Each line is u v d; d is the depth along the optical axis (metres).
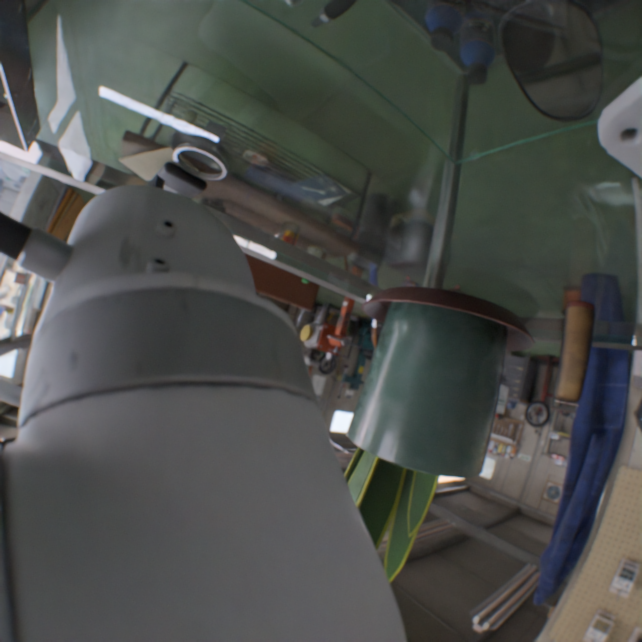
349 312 1.964
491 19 0.306
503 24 0.164
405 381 0.221
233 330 0.057
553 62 0.174
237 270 0.095
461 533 3.092
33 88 0.075
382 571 0.052
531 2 0.136
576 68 0.167
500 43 0.183
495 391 0.219
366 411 0.239
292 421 0.054
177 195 0.090
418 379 0.215
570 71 0.173
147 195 0.080
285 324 0.074
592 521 0.816
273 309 0.072
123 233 0.067
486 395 0.211
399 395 0.220
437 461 0.197
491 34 0.298
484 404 0.210
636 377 0.733
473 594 2.007
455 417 0.203
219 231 0.096
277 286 1.548
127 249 0.065
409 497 0.283
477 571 2.401
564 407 3.809
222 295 0.060
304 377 0.070
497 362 0.219
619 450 0.847
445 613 1.747
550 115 0.228
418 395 0.212
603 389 0.977
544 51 0.169
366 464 0.256
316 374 5.930
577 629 0.650
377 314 0.318
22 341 2.649
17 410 2.680
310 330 2.083
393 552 0.282
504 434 4.954
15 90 0.063
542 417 4.493
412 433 0.206
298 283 1.608
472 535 3.025
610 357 0.982
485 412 0.210
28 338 2.856
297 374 0.066
